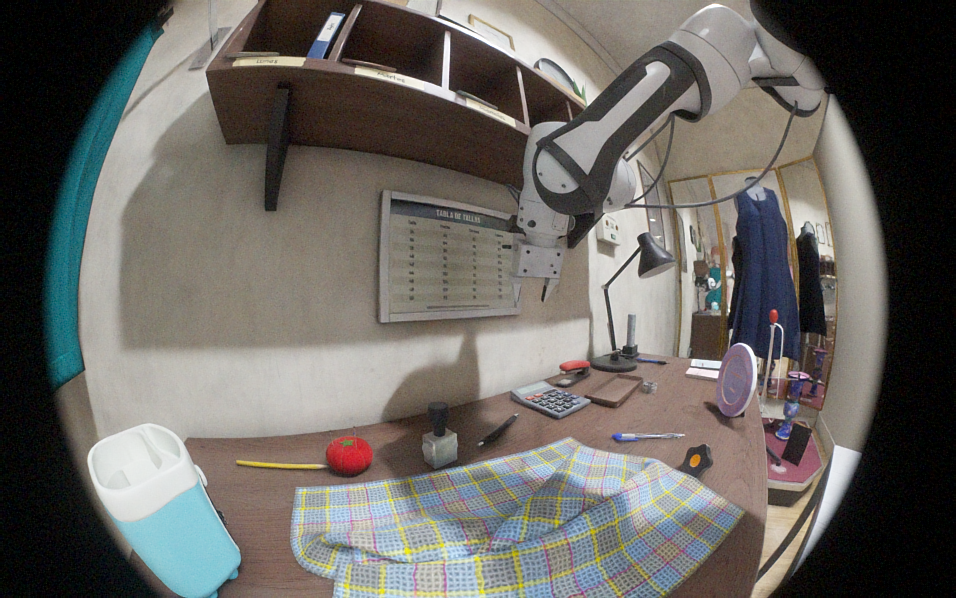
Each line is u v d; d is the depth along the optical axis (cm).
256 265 33.2
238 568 7.9
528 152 34.9
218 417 28.1
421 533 17.1
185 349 25.3
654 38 84.9
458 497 25.4
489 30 58.7
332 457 27.3
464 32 29.4
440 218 51.5
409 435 41.1
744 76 8.3
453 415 49.8
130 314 17.5
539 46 75.9
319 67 19.2
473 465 32.2
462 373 56.1
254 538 12.5
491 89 44.8
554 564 13.2
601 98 18.8
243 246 31.6
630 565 11.5
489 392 60.5
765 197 64.4
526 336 66.9
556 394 54.7
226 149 26.9
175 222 23.0
